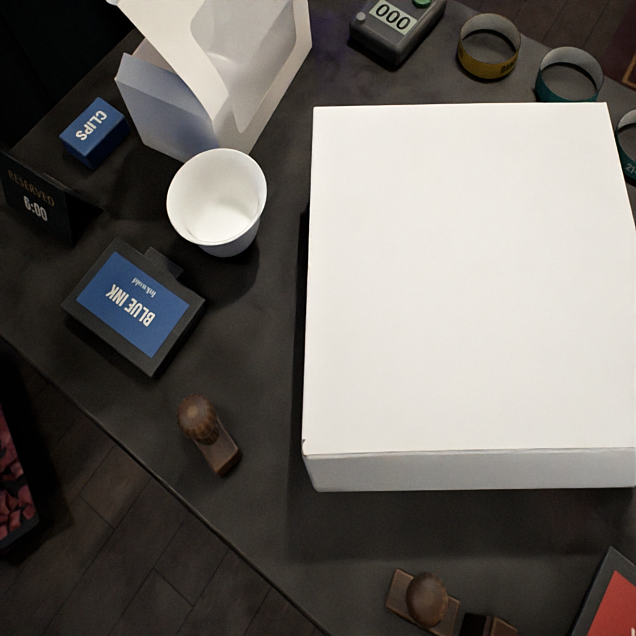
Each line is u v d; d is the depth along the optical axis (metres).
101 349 0.532
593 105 0.517
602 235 0.463
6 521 1.338
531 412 0.405
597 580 0.432
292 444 0.494
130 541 1.330
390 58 0.659
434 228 0.468
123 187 0.605
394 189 0.484
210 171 0.555
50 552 1.323
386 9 0.672
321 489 0.469
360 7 0.709
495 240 0.462
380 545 0.460
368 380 0.417
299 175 0.608
